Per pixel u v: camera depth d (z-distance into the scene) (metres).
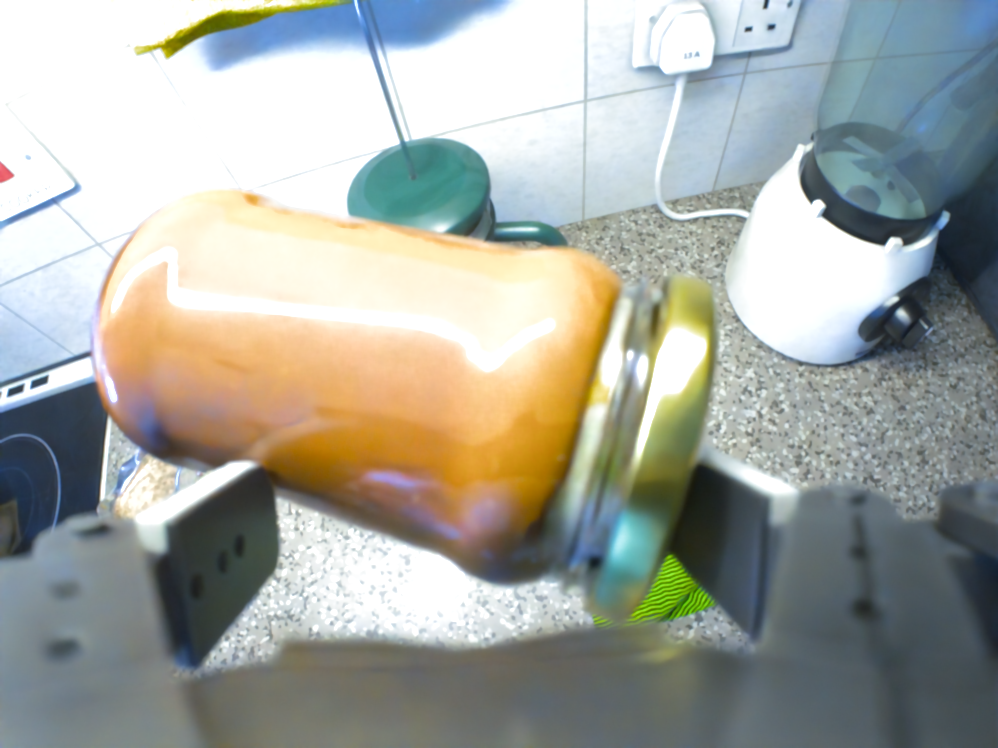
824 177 0.338
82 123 0.329
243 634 0.408
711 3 0.352
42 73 0.288
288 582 0.425
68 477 0.495
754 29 0.376
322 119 0.388
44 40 0.271
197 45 0.311
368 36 0.254
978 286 0.429
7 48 0.266
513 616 0.394
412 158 0.356
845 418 0.428
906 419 0.419
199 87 0.337
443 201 0.335
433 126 0.418
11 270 0.419
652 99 0.436
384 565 0.423
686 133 0.477
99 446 0.507
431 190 0.339
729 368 0.463
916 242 0.347
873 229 0.330
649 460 0.074
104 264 0.450
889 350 0.450
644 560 0.076
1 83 0.283
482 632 0.391
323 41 0.334
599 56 0.390
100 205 0.395
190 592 0.066
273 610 0.415
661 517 0.074
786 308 0.410
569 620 0.388
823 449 0.419
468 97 0.401
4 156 0.319
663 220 0.547
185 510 0.069
